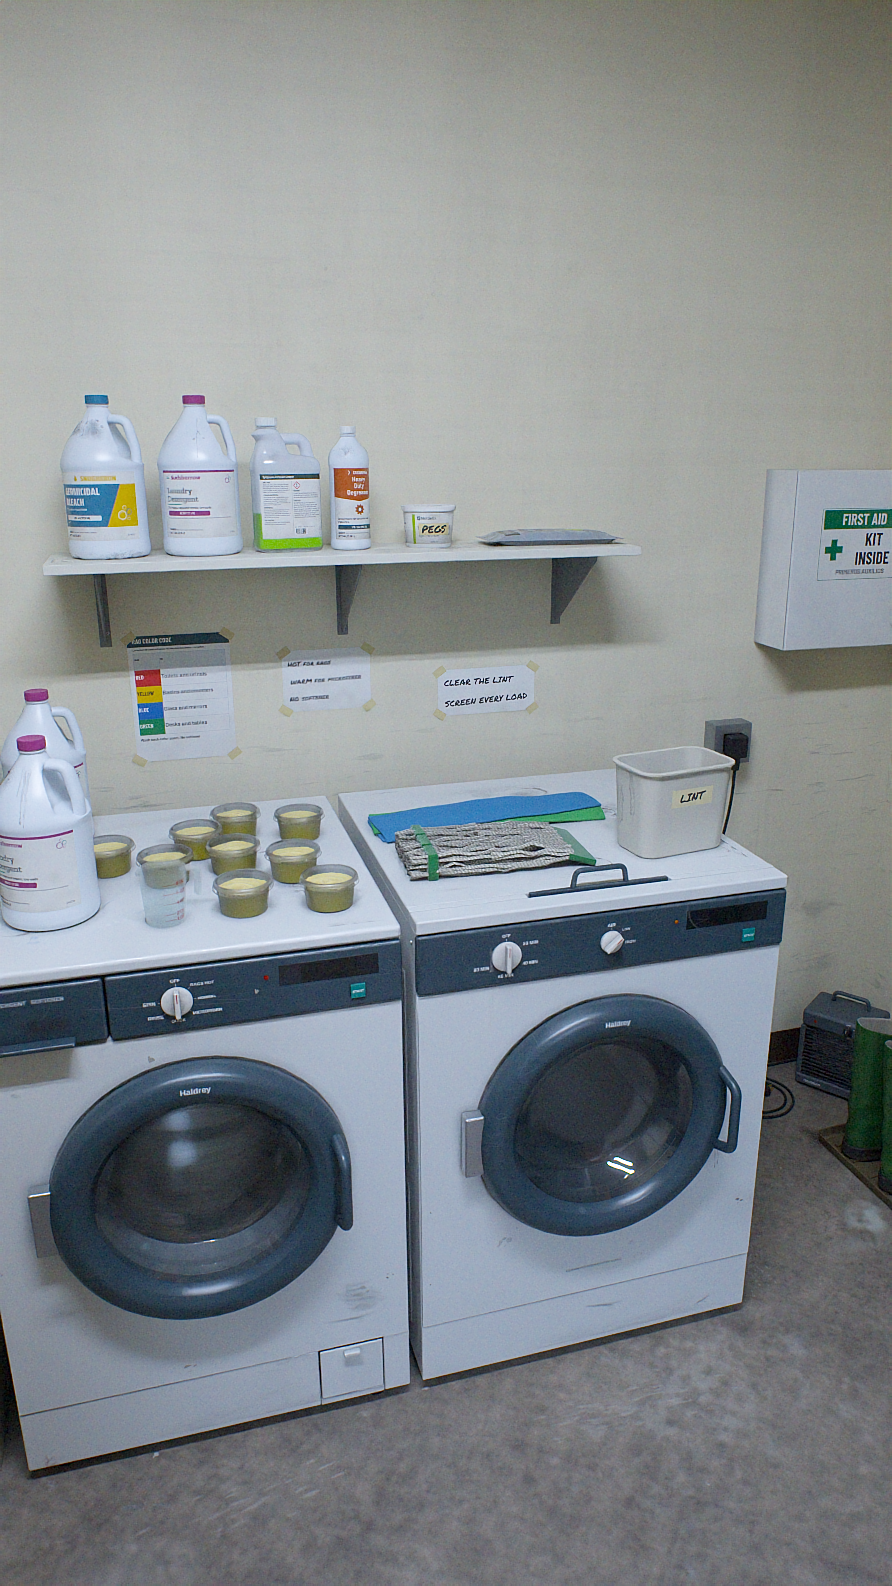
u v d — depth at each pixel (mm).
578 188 2255
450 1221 1911
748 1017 1967
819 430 2573
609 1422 1950
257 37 2009
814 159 2377
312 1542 1731
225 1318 1836
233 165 2062
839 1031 2875
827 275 2465
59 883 1666
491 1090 1826
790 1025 3090
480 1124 1831
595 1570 1684
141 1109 1623
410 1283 2028
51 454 2121
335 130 2094
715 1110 1946
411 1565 1694
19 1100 1615
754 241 2394
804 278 2452
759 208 2375
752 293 2428
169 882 1843
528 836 1971
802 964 3037
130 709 2309
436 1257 1926
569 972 1820
